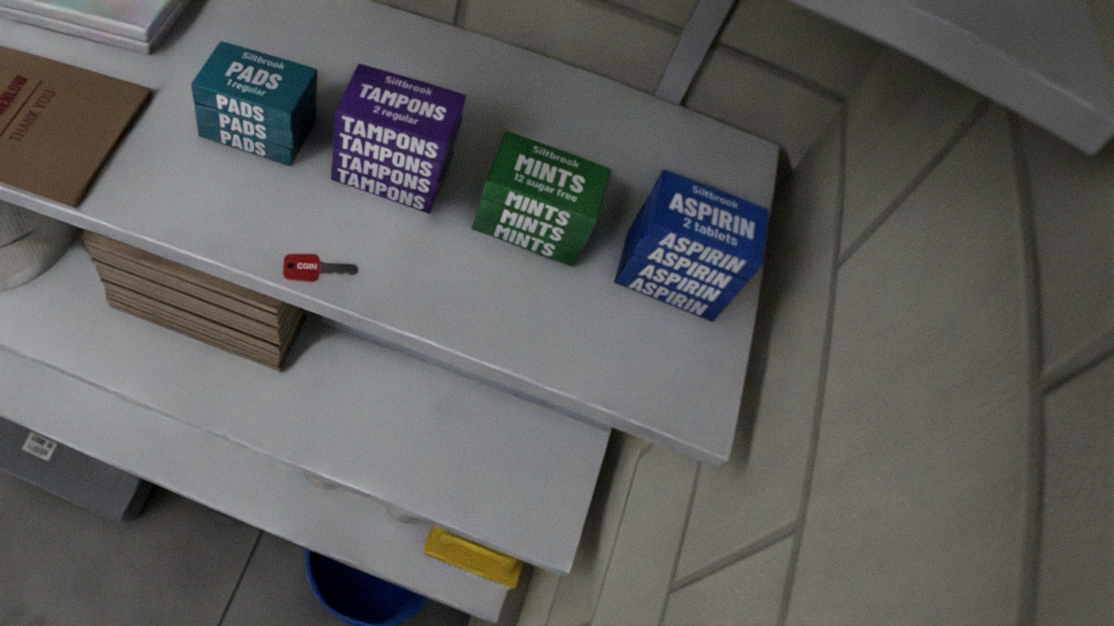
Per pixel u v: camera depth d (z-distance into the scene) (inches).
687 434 21.90
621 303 23.51
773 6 22.36
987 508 11.45
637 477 34.82
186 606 72.81
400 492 36.85
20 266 39.74
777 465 20.94
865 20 9.73
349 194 24.97
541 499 36.68
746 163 25.70
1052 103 9.02
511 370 22.66
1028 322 11.69
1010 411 11.59
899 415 15.41
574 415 37.83
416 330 23.14
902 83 19.55
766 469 21.59
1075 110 8.87
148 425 53.34
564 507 36.53
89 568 74.11
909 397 15.21
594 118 26.31
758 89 25.24
